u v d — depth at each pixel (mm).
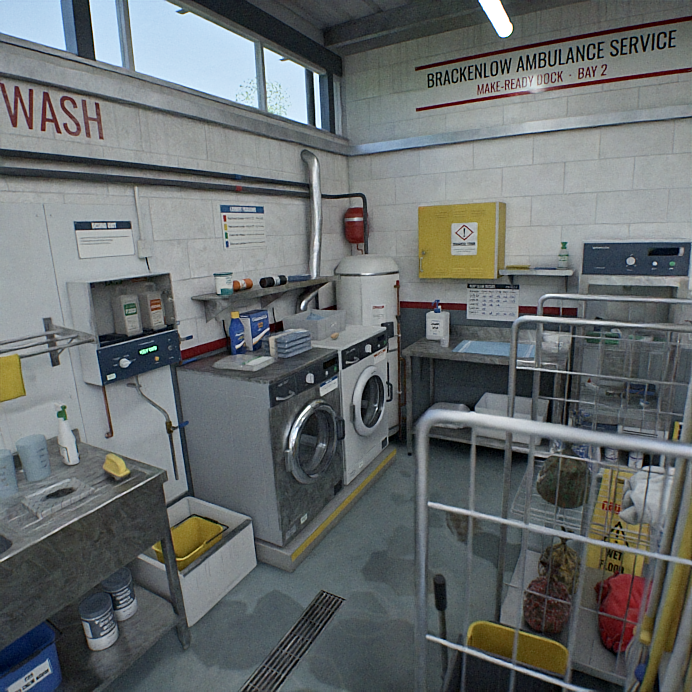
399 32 3628
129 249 2265
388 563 2526
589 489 1678
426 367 4174
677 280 2608
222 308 2673
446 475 3425
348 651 1981
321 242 3587
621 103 3007
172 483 2630
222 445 2532
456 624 2097
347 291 3684
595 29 2974
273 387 2291
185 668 1917
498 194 3534
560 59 3114
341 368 2900
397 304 3734
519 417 3347
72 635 1856
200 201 2646
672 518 1224
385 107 3801
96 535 1573
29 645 1763
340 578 2427
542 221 3426
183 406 2623
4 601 1313
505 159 3450
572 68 3092
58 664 1627
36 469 1865
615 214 3182
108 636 1790
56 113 1898
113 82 2058
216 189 2702
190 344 2675
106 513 1596
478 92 3424
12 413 1850
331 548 2670
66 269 2001
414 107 3686
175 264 2531
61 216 1960
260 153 3059
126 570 1979
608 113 3018
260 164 3069
